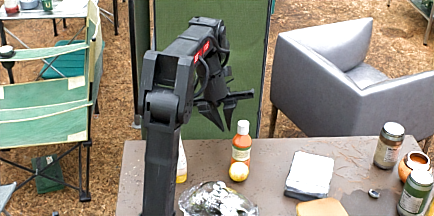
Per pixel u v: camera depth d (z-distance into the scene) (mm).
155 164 872
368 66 2870
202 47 925
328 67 2286
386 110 2221
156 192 888
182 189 1195
